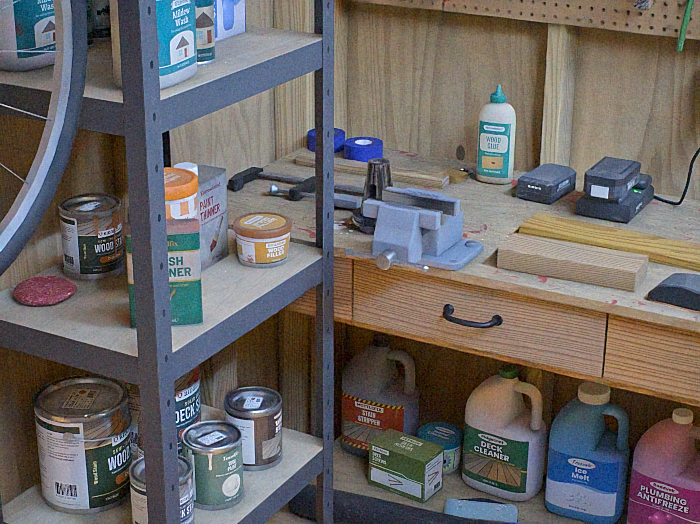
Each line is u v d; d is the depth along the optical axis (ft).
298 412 11.114
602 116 9.393
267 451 8.145
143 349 6.616
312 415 10.737
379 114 10.277
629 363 7.491
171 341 6.669
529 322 7.721
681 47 8.400
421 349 10.806
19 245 5.776
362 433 10.268
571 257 7.612
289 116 10.187
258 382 10.817
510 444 9.607
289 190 8.838
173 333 6.920
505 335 7.829
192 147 9.357
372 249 7.586
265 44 7.316
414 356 10.863
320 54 7.465
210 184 7.624
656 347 7.377
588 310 7.508
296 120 10.167
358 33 10.134
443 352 10.711
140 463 7.466
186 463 7.507
